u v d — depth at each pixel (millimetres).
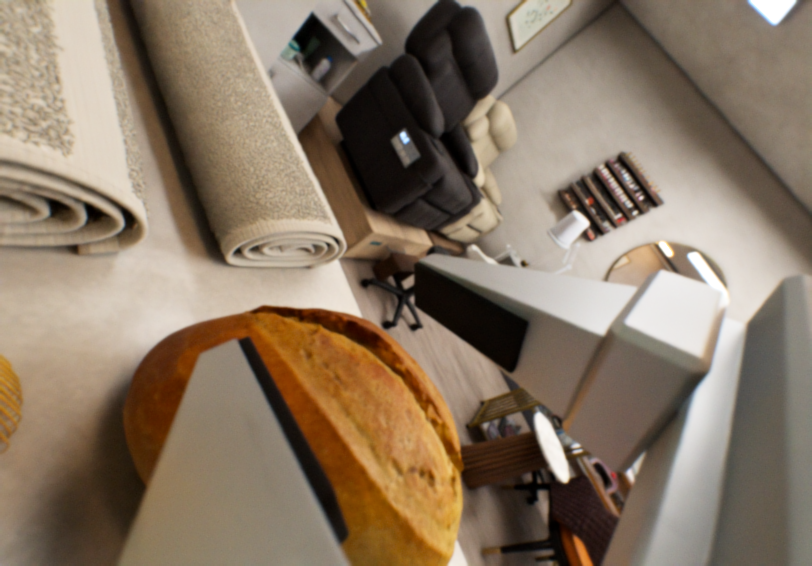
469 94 1912
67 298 105
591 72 2708
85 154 94
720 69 2076
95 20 134
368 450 85
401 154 1476
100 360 104
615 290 56
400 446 93
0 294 93
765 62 1770
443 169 1486
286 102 1592
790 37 1579
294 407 81
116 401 102
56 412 91
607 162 2562
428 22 1522
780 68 1713
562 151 2817
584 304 53
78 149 92
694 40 2135
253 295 167
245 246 152
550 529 1452
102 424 97
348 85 2200
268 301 173
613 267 2596
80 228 110
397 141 1488
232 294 157
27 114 84
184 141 164
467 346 2704
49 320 99
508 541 1715
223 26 209
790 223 2120
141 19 182
